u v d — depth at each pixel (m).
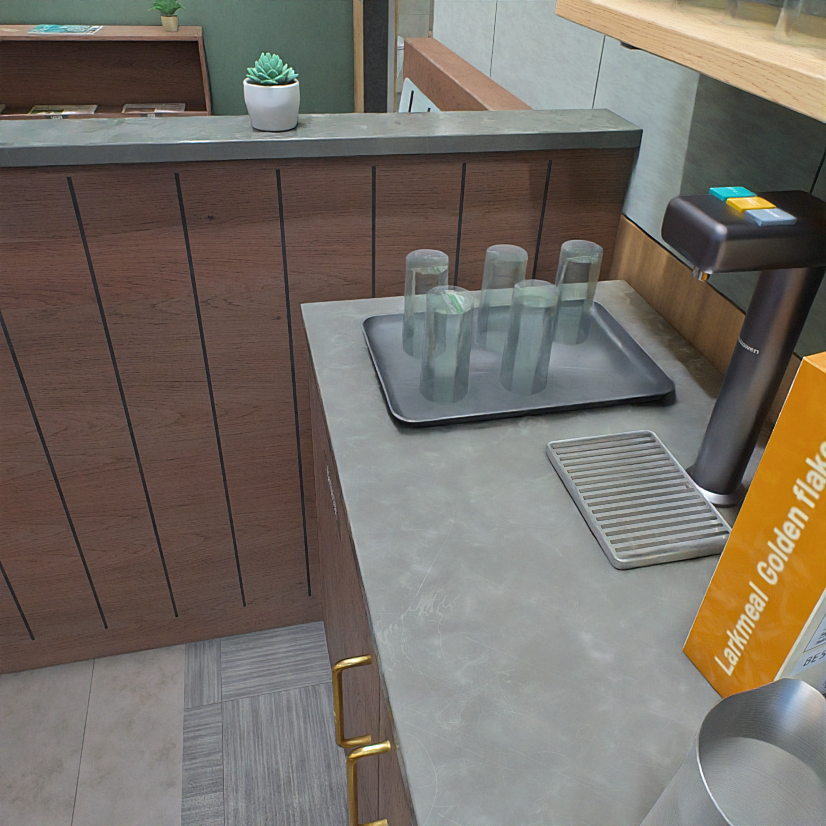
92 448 1.328
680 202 0.648
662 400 1.001
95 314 1.181
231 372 1.303
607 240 1.327
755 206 0.629
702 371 1.067
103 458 1.346
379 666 0.661
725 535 0.786
